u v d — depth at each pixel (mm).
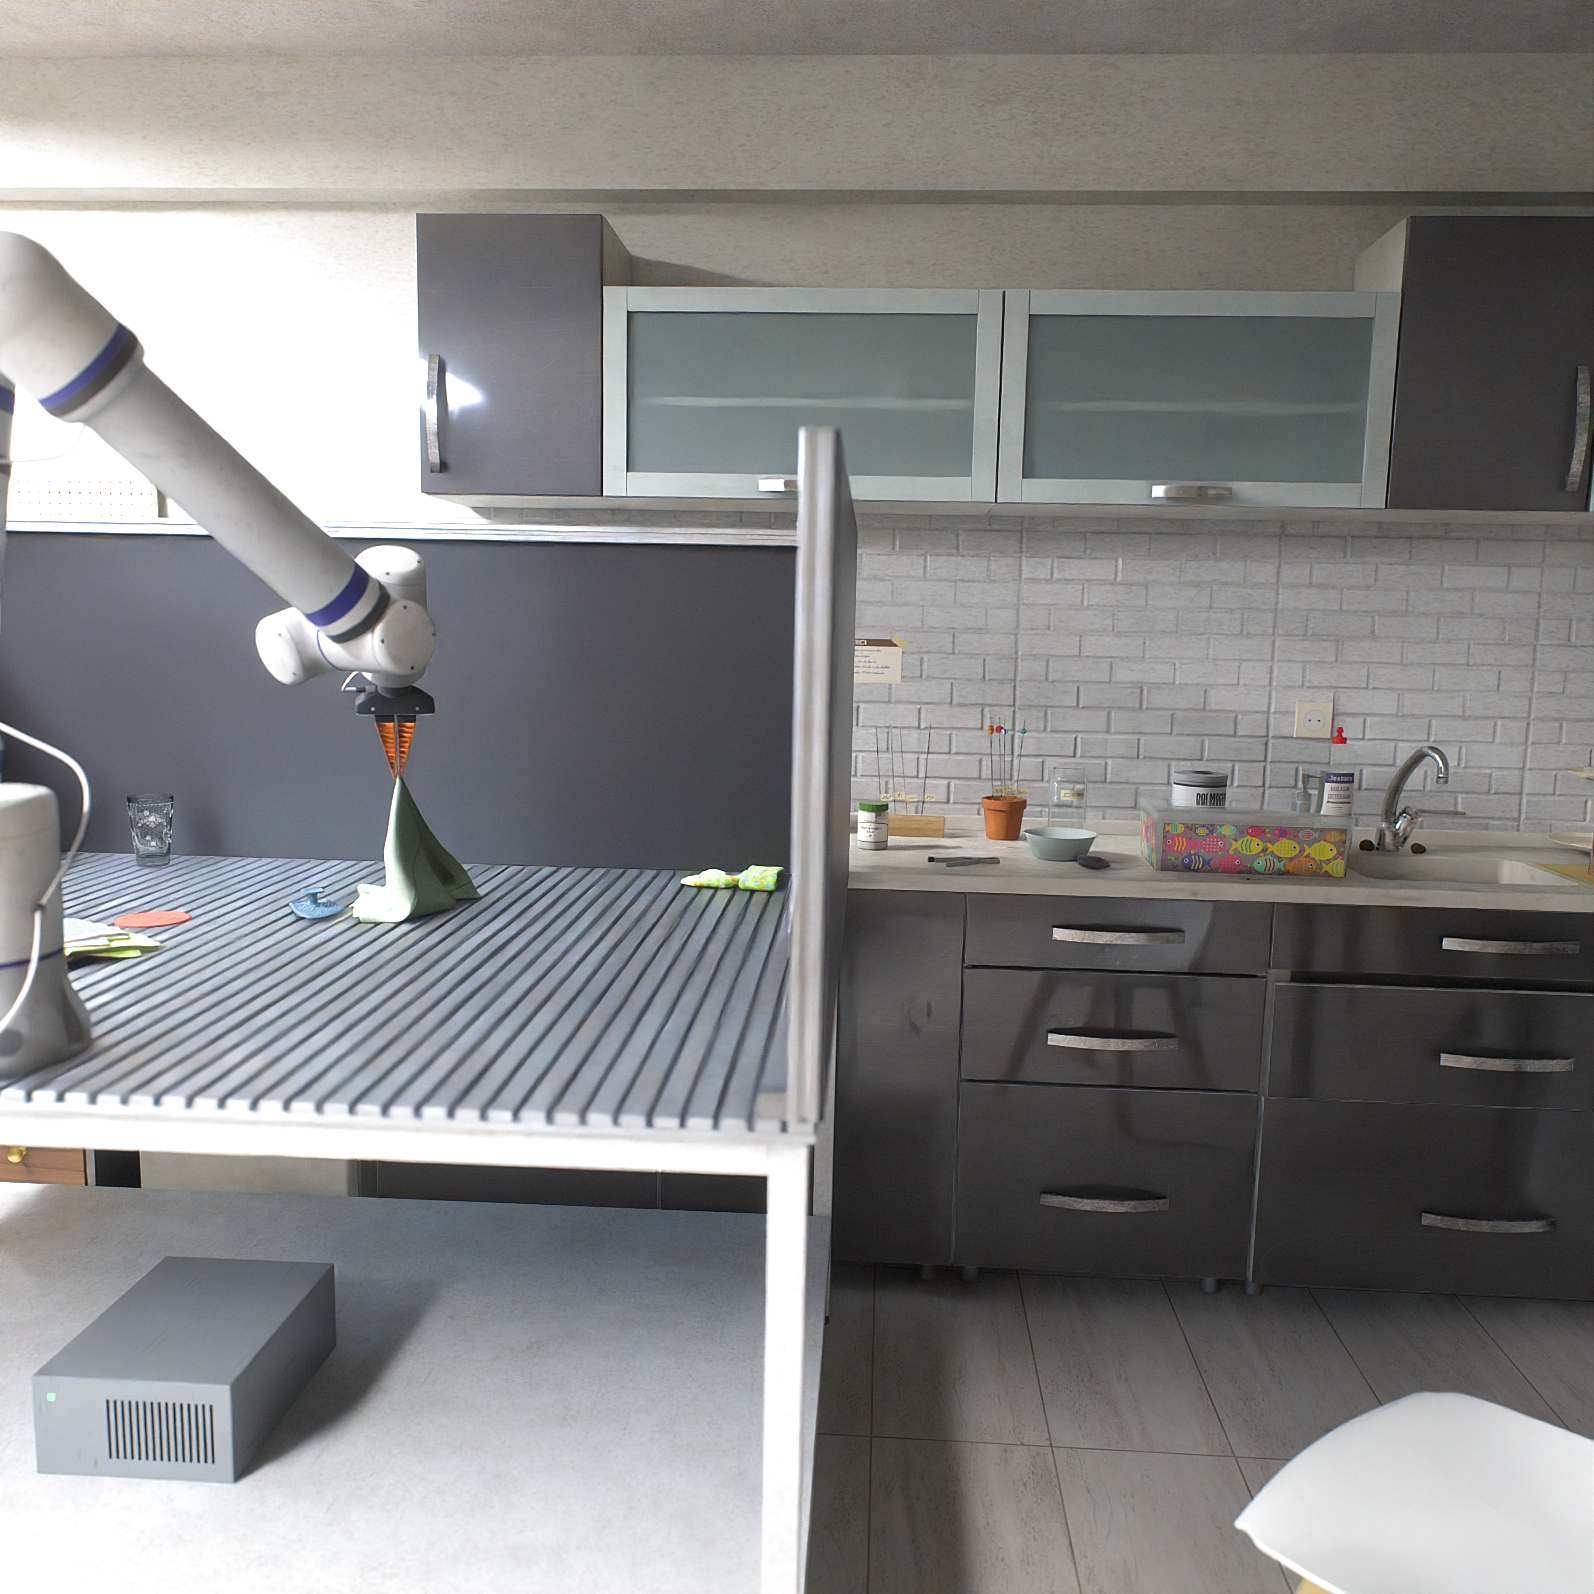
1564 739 3112
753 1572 1631
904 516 3134
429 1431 1899
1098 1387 2457
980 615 3154
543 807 2587
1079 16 2712
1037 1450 2264
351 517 3218
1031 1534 2053
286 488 3218
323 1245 2454
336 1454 1843
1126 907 2628
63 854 2630
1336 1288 2850
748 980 1799
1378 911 2599
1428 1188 2653
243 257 3151
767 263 3082
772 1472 1351
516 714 2565
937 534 3135
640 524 3173
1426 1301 2802
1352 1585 1328
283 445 3204
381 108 2991
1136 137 2905
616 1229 2544
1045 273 3048
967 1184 2723
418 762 2587
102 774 2621
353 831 2611
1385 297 2712
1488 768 3131
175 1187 2883
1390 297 2711
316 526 1680
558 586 2528
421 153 2999
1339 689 3127
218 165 3029
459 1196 2793
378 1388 2003
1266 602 3111
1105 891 2614
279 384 3186
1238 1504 2135
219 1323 1909
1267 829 2644
